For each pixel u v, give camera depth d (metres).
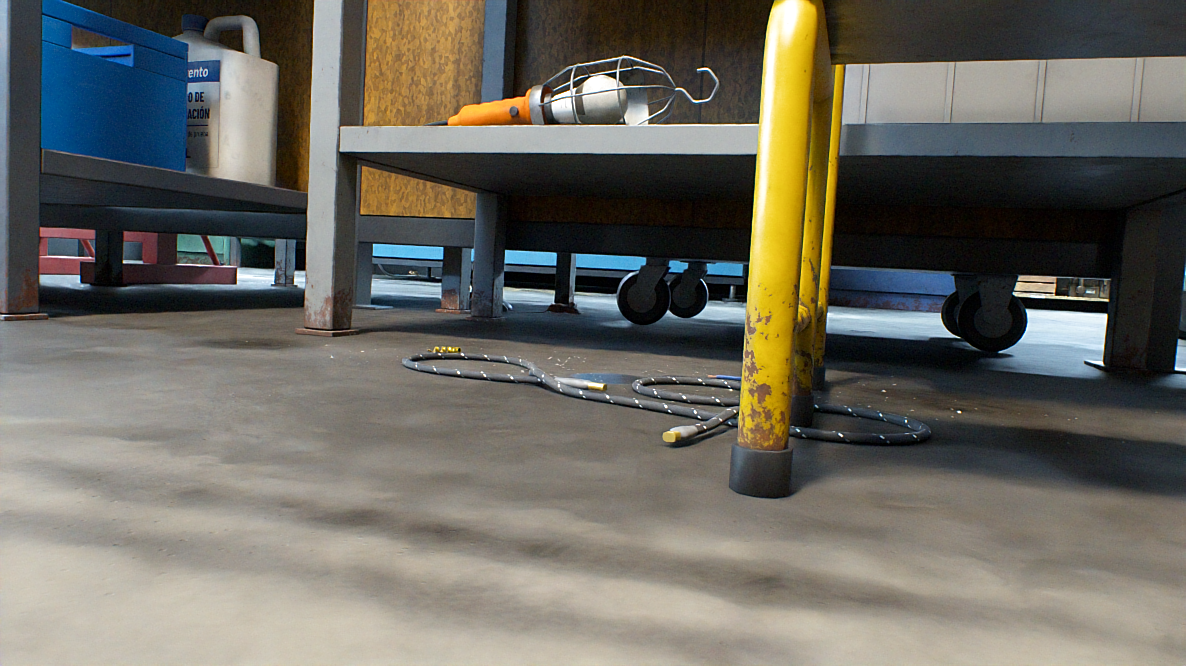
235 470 0.344
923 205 1.173
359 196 1.483
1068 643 0.218
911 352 1.190
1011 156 0.708
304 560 0.247
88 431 0.400
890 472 0.408
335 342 0.880
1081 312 5.468
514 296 2.548
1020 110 0.774
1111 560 0.290
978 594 0.250
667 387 0.673
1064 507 0.359
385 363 0.726
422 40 1.425
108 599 0.212
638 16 1.297
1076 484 0.405
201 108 1.332
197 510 0.288
